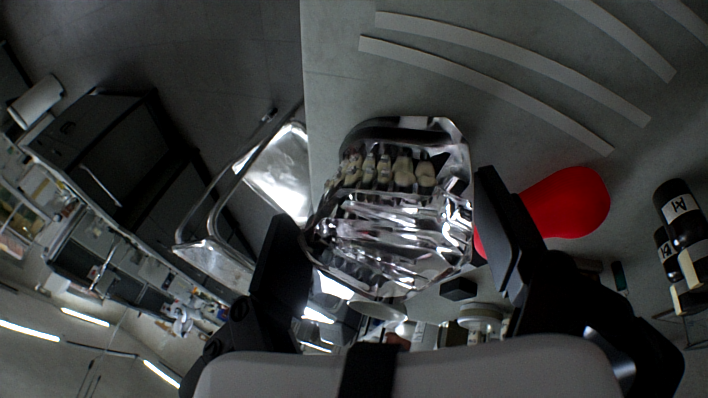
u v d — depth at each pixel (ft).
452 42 0.258
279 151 2.763
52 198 9.606
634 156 0.242
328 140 0.477
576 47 0.191
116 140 3.872
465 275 0.741
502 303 0.836
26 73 5.136
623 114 0.210
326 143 0.485
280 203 3.738
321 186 0.606
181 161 5.664
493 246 0.244
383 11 0.256
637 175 0.259
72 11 2.708
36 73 4.966
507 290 0.227
